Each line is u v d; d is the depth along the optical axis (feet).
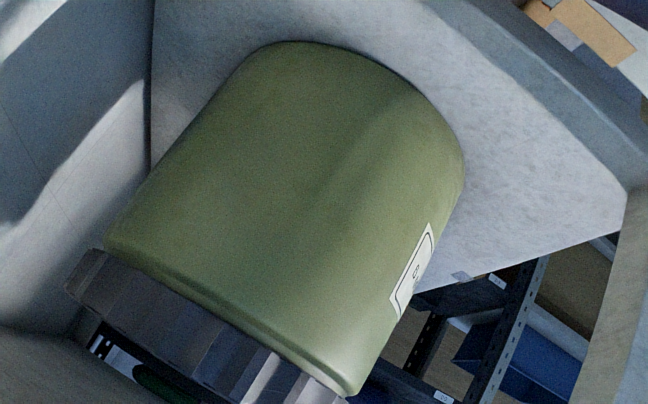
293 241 0.859
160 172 0.988
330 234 0.890
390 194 0.963
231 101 1.039
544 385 4.434
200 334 0.774
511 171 1.115
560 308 4.642
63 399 1.193
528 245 1.328
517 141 1.023
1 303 1.578
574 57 0.854
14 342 1.445
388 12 0.911
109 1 1.100
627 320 0.736
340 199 0.915
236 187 0.890
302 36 1.093
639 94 3.614
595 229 1.109
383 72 1.026
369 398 4.270
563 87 0.834
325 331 0.857
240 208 0.871
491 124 1.025
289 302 0.830
